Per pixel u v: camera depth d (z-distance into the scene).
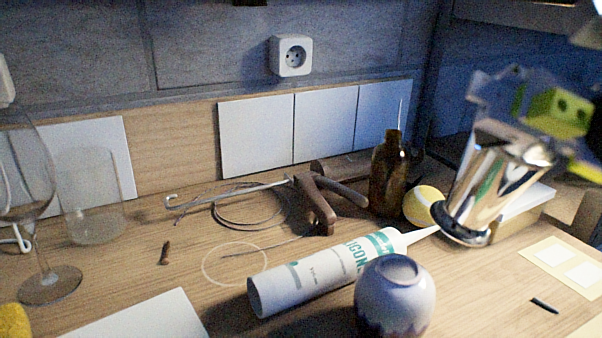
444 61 0.896
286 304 0.434
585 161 0.257
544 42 1.046
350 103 0.784
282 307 0.433
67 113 0.569
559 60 1.115
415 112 0.922
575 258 0.553
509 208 0.547
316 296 0.462
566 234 0.605
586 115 0.239
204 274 0.503
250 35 0.649
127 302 0.457
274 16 0.654
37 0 0.496
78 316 0.437
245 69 0.670
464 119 1.022
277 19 0.659
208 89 0.657
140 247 0.546
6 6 0.484
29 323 0.409
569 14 0.267
